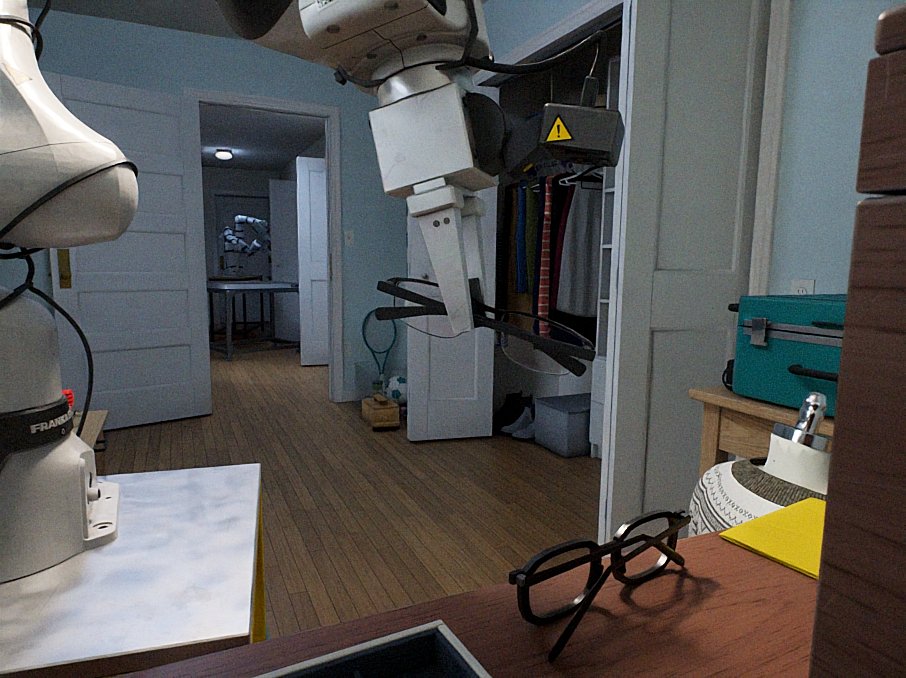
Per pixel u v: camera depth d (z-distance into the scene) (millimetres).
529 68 324
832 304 1142
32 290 565
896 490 131
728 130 1787
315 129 6497
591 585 325
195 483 729
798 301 1205
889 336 130
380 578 1988
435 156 343
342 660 246
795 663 281
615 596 336
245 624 449
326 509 2532
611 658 283
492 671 273
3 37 521
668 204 1769
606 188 3060
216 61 3822
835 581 144
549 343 356
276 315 7484
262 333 8475
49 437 533
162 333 3763
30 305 528
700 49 1728
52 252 3333
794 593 341
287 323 7547
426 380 3429
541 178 3326
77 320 3448
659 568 360
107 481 732
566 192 3260
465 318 356
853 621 140
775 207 1745
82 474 558
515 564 2092
